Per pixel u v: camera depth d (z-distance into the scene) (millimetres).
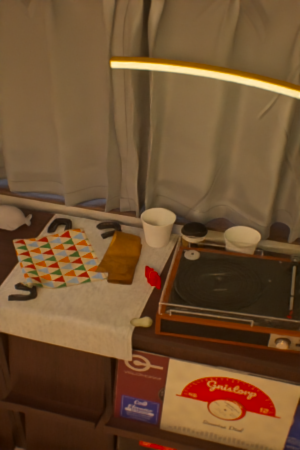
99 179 1980
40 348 1848
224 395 1740
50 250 1877
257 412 1743
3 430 2241
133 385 1819
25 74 1765
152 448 2069
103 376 1844
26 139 1908
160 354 1737
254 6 1475
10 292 1745
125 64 1334
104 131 1851
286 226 1951
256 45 1554
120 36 1581
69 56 1670
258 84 1285
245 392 1714
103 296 1735
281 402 1699
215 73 1294
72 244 1898
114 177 1895
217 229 1943
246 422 1775
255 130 1690
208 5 1492
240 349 1597
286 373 1657
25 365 1906
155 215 1889
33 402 1951
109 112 1716
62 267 1821
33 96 1813
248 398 1723
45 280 1772
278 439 1779
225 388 1725
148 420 1884
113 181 1901
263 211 1812
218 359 1691
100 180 1983
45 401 1957
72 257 1854
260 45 1545
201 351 1609
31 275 1760
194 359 1714
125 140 1801
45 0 1564
